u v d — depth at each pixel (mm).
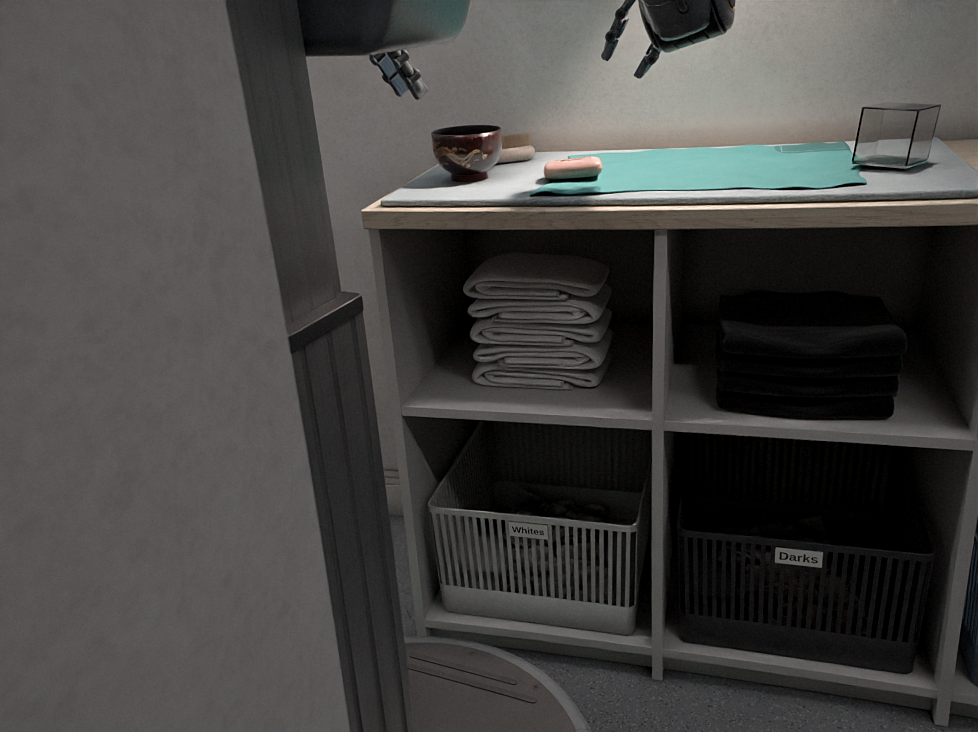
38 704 248
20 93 232
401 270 1471
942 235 1534
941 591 1445
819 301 1526
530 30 1629
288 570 379
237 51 624
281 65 667
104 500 266
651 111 1634
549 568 1577
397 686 922
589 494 1948
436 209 1330
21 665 241
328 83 1762
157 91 282
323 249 738
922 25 1486
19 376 234
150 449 285
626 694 1567
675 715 1519
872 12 1494
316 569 405
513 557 1781
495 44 1654
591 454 1958
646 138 1655
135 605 283
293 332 689
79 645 261
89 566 262
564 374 1504
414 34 737
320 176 724
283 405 367
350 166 1821
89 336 257
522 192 1349
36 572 243
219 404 321
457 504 1759
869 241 1636
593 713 1531
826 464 1832
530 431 1973
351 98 1763
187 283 299
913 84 1521
